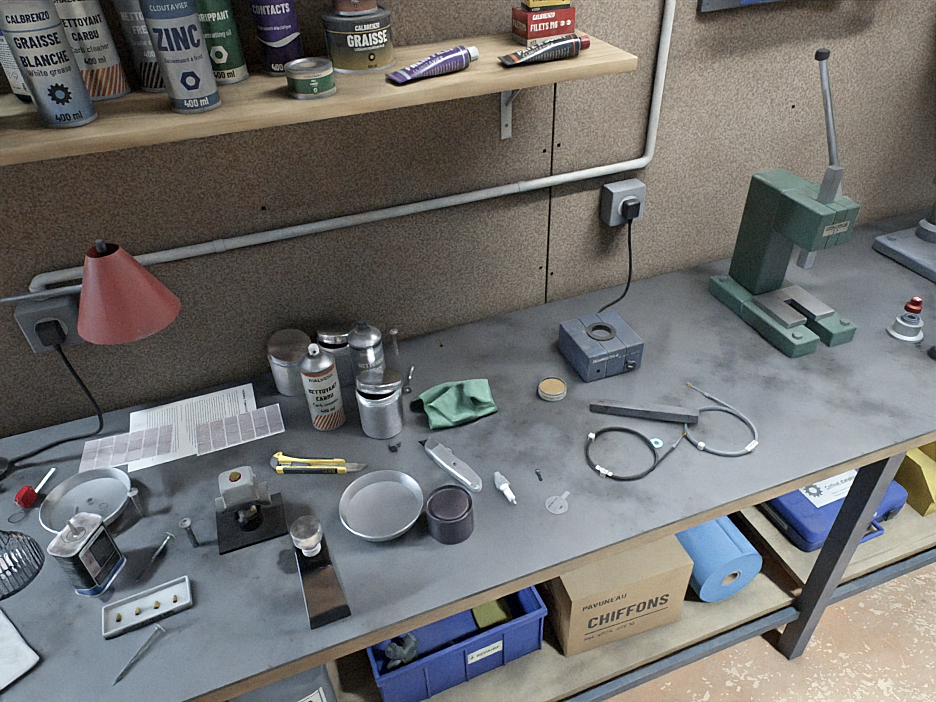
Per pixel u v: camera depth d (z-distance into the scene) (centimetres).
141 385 136.3
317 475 121.2
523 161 138.3
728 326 152.4
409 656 157.0
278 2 98.5
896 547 181.1
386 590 102.5
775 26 141.6
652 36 132.8
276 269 132.3
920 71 163.2
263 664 94.2
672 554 153.6
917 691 173.8
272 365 134.8
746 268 154.6
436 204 134.3
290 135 118.7
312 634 97.4
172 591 103.4
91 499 116.2
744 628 167.1
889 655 181.1
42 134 86.8
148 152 112.2
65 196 111.6
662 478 118.0
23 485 122.0
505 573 104.1
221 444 127.8
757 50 143.4
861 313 154.6
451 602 100.8
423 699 153.1
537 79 102.4
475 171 135.6
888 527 186.1
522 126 133.7
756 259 150.8
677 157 151.8
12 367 124.9
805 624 169.7
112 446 128.5
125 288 89.3
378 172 128.4
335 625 98.4
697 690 175.1
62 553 97.6
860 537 150.0
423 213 136.8
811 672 178.0
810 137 162.7
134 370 133.9
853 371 138.8
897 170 180.3
